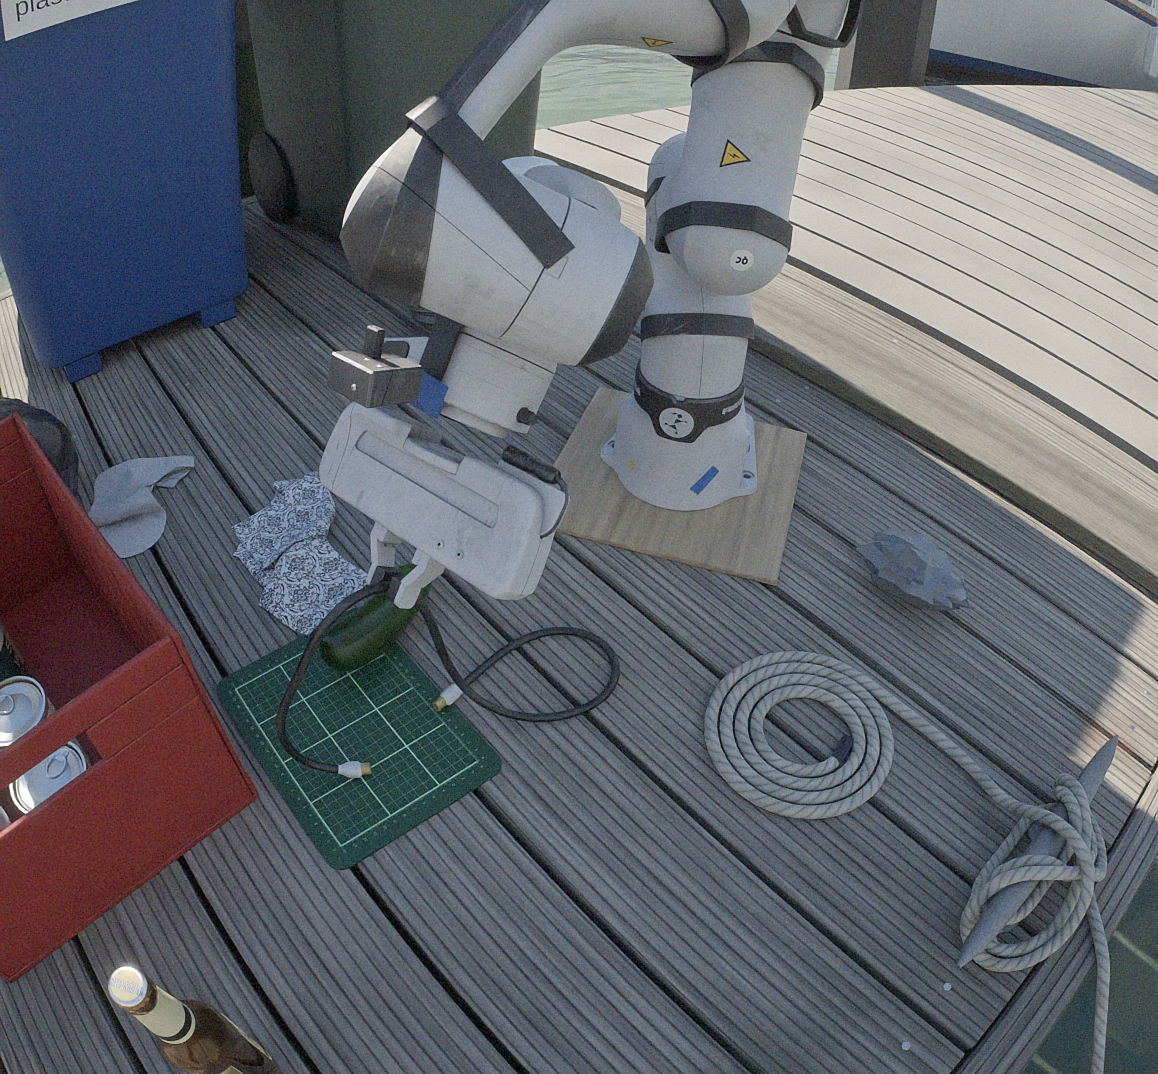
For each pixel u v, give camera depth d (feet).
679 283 2.715
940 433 3.462
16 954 1.597
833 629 2.754
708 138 2.209
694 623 2.749
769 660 2.601
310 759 2.164
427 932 1.933
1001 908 1.803
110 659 2.442
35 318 3.337
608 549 2.984
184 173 3.428
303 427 3.493
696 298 2.688
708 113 2.197
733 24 1.397
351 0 3.412
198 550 2.875
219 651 2.546
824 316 4.391
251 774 2.227
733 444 3.025
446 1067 1.668
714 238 2.205
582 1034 1.757
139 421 3.449
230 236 3.825
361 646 2.403
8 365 3.827
